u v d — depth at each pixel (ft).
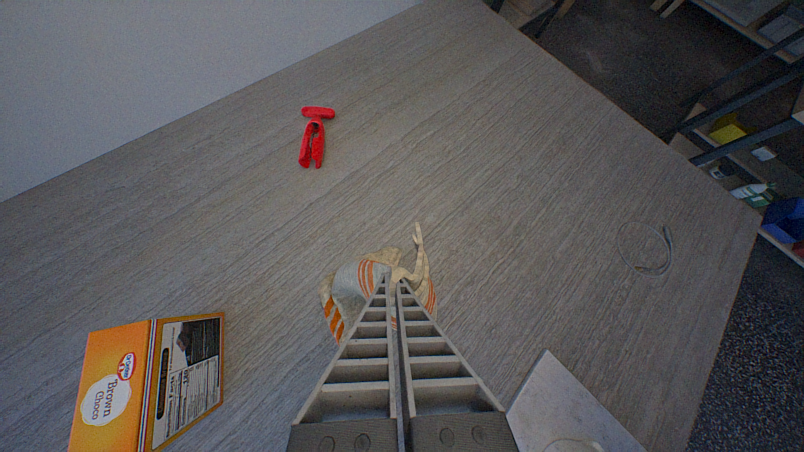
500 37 2.925
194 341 1.247
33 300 1.439
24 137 1.449
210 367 1.337
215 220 1.737
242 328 1.535
